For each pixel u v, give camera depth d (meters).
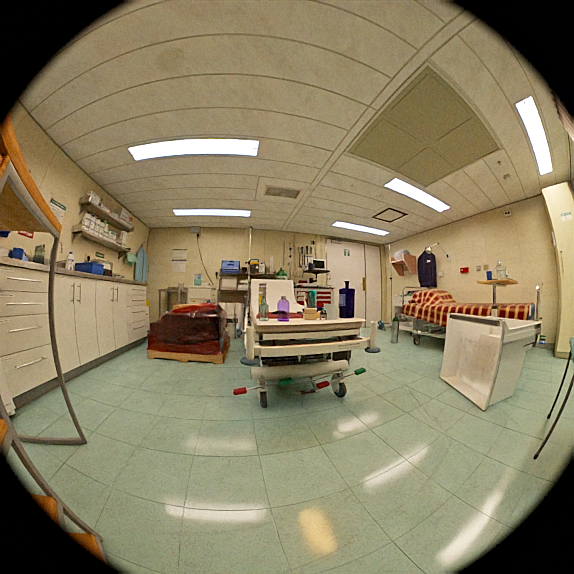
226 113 0.939
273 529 0.239
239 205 2.542
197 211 2.605
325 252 3.914
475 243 1.999
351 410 0.980
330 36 0.332
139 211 2.259
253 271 3.255
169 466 0.433
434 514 0.154
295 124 1.103
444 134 0.838
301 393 1.003
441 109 0.614
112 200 1.668
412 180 1.620
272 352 0.842
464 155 0.949
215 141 1.227
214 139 1.200
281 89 0.763
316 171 1.747
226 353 2.139
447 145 0.937
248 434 0.766
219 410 0.961
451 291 2.528
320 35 0.334
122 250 2.017
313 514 0.302
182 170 1.555
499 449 0.240
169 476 0.380
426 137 0.957
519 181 0.773
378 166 1.532
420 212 2.353
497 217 1.513
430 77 0.402
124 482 0.245
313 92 0.781
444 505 0.168
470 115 0.516
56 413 0.314
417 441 0.572
